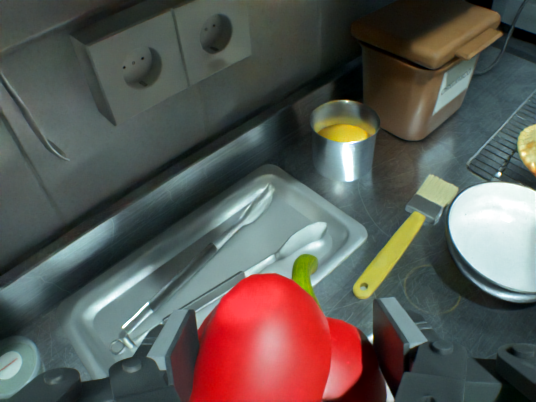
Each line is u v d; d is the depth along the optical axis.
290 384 0.120
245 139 0.548
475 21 0.527
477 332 0.409
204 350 0.131
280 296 0.131
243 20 0.422
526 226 0.470
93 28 0.349
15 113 0.351
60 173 0.414
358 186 0.558
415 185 0.552
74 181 0.431
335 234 0.502
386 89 0.574
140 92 0.386
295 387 0.121
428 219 0.505
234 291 0.137
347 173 0.553
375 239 0.499
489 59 0.755
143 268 0.487
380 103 0.600
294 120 0.597
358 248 0.492
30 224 0.419
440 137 0.612
